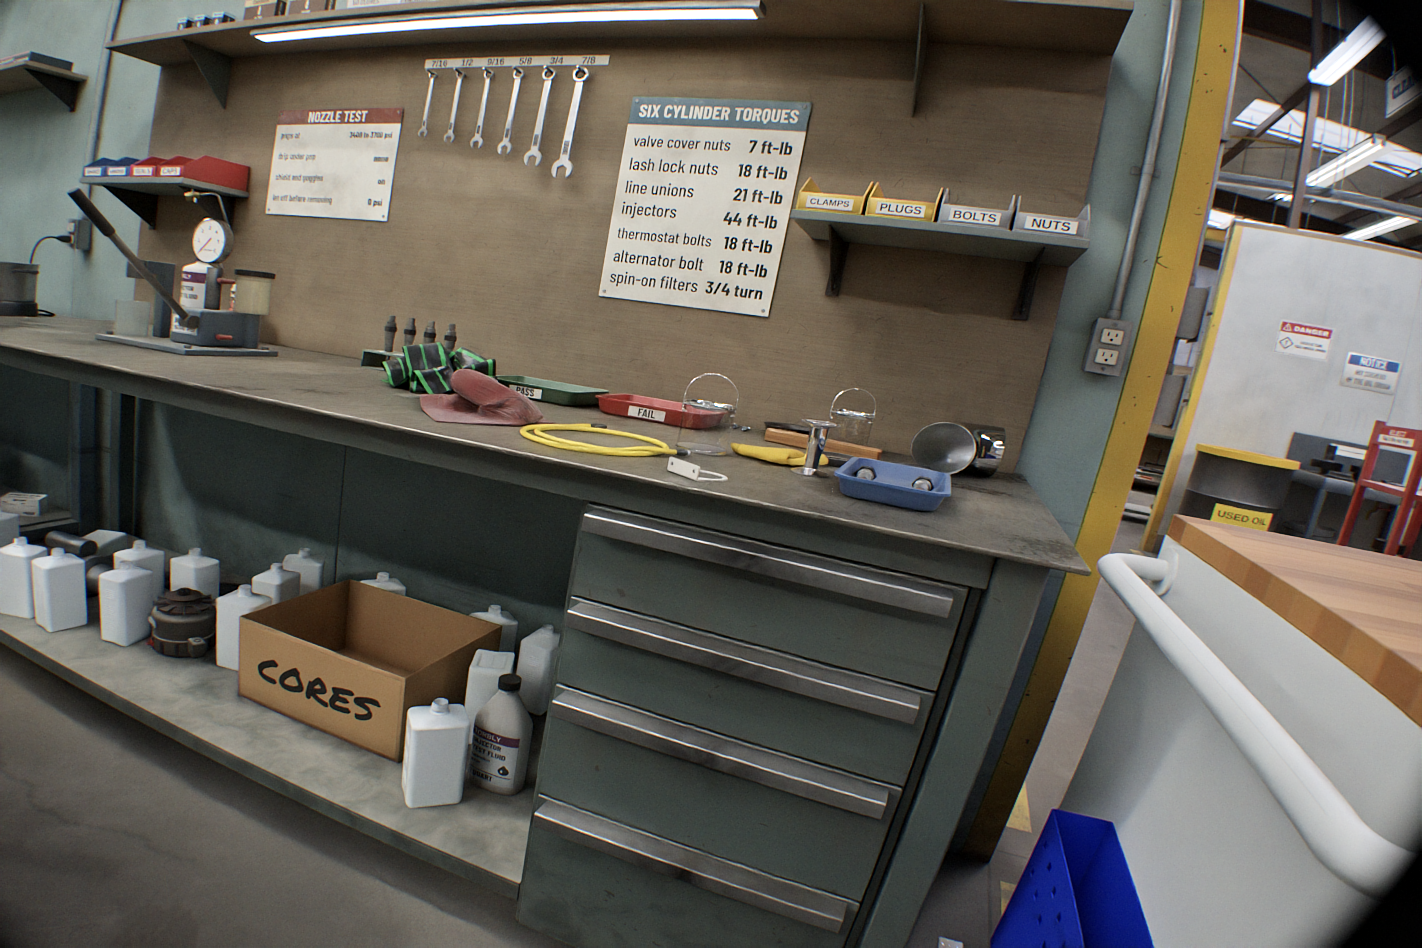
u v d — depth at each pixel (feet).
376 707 4.233
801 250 4.592
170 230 6.503
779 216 4.596
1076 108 3.931
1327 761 1.485
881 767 2.659
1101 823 2.628
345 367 5.103
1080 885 2.678
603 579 2.946
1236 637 2.130
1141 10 3.767
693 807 2.957
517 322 5.360
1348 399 14.381
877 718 2.638
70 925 3.108
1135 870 2.275
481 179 5.295
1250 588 2.128
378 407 3.461
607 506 2.923
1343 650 1.565
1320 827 1.043
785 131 4.504
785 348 4.716
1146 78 3.828
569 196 5.077
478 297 5.443
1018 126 4.055
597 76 4.879
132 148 6.667
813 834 2.791
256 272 4.942
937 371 4.419
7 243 7.638
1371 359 14.084
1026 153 4.064
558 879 3.262
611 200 4.976
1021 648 2.401
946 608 2.392
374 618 5.408
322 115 5.703
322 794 3.848
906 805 2.706
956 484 3.608
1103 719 3.086
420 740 3.771
